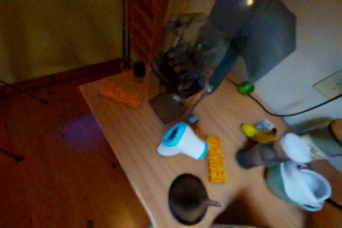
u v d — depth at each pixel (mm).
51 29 979
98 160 1063
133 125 339
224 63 339
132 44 1077
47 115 1138
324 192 275
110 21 1187
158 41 860
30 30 915
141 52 1101
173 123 372
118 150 299
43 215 831
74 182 953
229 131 409
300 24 372
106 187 986
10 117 1060
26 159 951
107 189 981
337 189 401
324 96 396
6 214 795
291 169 294
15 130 1023
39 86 1237
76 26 1060
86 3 986
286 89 462
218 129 402
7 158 927
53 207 861
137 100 364
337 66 352
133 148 310
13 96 1146
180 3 649
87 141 1113
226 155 363
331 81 368
